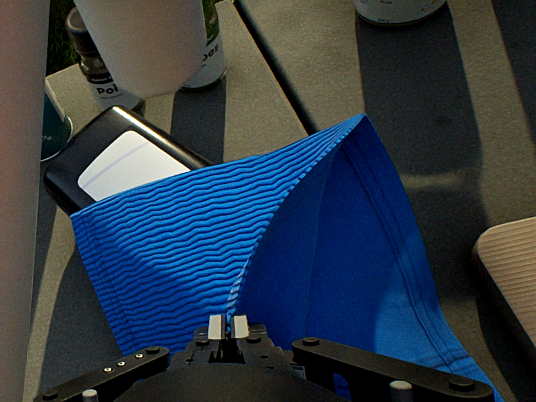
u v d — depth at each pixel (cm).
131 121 34.9
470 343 27.2
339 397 9.6
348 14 41.0
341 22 40.9
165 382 10.2
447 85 34.7
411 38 37.6
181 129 42.0
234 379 9.6
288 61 41.1
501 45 34.6
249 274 24.7
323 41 40.7
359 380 14.9
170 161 32.1
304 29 42.0
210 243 28.1
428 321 25.9
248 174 29.6
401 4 36.4
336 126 27.4
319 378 16.7
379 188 27.4
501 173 30.7
